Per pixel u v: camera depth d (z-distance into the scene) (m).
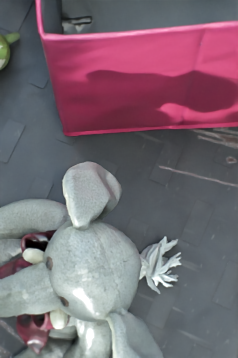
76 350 0.760
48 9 0.671
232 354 0.828
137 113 0.824
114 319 0.659
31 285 0.680
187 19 0.908
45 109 0.896
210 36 0.634
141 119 0.847
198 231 0.859
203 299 0.842
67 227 0.677
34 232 0.787
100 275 0.659
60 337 0.793
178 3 0.913
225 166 0.878
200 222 0.862
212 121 0.871
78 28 0.908
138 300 0.842
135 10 0.912
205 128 0.890
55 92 0.748
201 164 0.879
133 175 0.876
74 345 0.767
